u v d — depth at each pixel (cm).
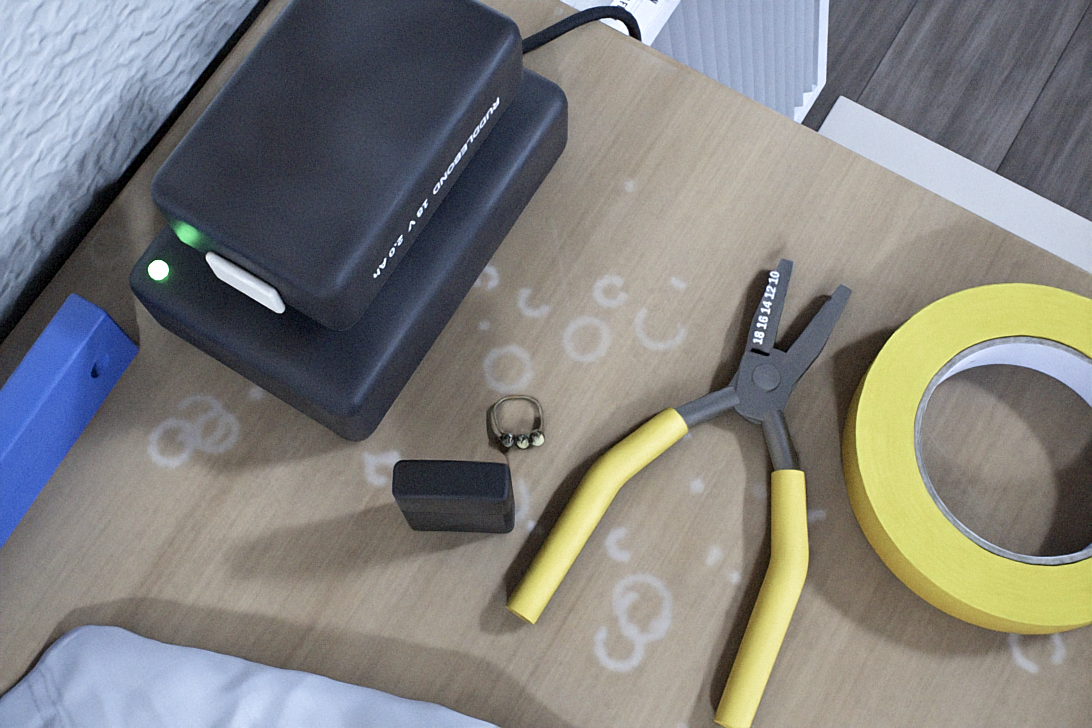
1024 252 51.2
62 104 48.7
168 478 49.2
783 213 52.0
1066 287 50.6
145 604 47.6
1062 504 47.9
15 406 45.9
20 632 47.4
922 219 51.8
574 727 45.8
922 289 50.8
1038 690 45.7
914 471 46.0
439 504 43.7
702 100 53.8
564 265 51.6
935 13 161.6
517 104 48.9
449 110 43.3
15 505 47.7
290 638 47.1
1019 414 49.0
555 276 51.4
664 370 50.0
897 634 46.5
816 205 52.1
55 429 47.7
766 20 132.2
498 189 48.0
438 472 43.1
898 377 47.1
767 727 45.6
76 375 47.2
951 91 158.0
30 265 52.3
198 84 56.6
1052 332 47.5
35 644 47.3
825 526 47.8
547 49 54.8
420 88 43.5
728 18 123.2
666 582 47.3
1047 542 47.4
